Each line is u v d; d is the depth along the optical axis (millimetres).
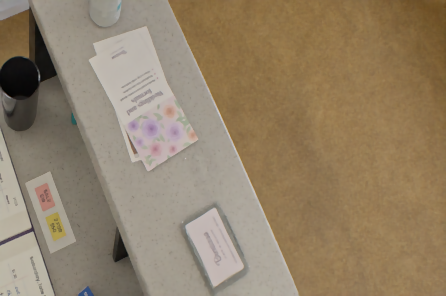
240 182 1481
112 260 1649
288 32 2867
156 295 1412
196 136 1508
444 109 2778
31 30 1670
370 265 2585
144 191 1474
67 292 1627
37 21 1607
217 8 2894
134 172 1485
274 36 2860
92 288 1630
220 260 1419
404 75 2820
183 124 1516
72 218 1678
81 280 1635
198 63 2819
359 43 2859
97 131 1511
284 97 2781
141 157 1493
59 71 1558
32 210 1682
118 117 1520
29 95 1750
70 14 1592
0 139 1718
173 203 1467
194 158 1496
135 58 1560
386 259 2592
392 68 2828
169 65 1558
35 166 1714
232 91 2785
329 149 2719
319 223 2631
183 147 1500
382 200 2660
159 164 1491
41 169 1712
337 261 2589
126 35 1577
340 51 2846
